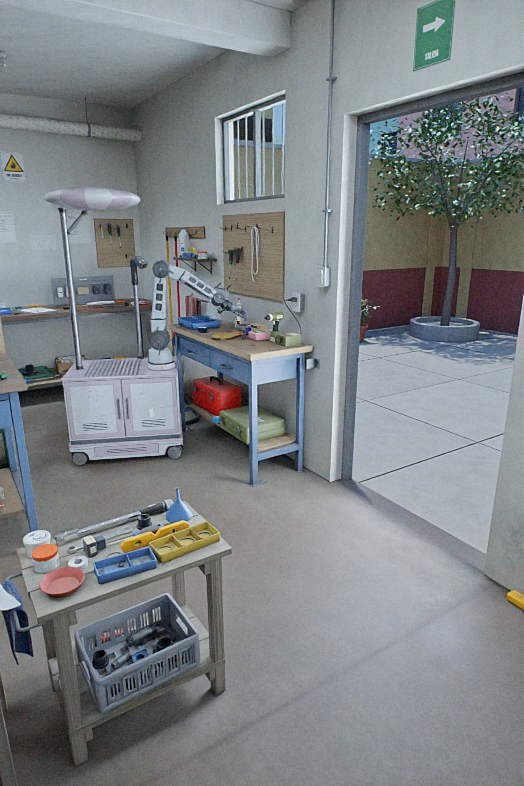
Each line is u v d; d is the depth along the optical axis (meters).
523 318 2.010
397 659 1.897
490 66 1.957
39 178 4.769
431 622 2.077
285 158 3.115
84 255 5.150
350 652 1.930
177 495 1.774
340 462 3.266
